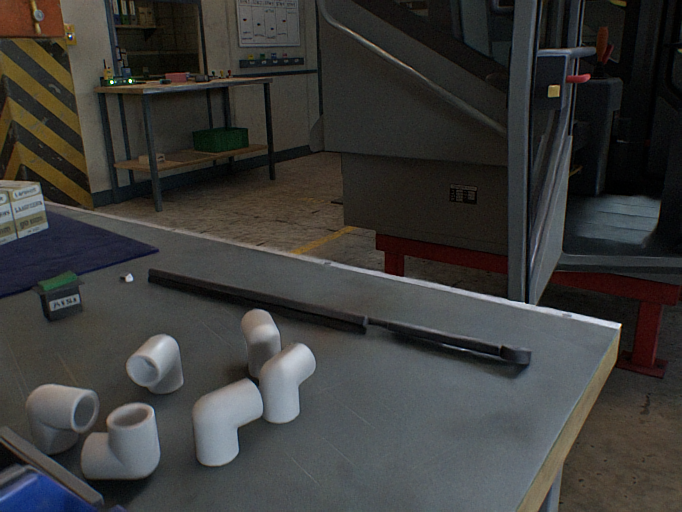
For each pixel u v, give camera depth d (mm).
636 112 2963
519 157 1199
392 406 458
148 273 715
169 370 479
